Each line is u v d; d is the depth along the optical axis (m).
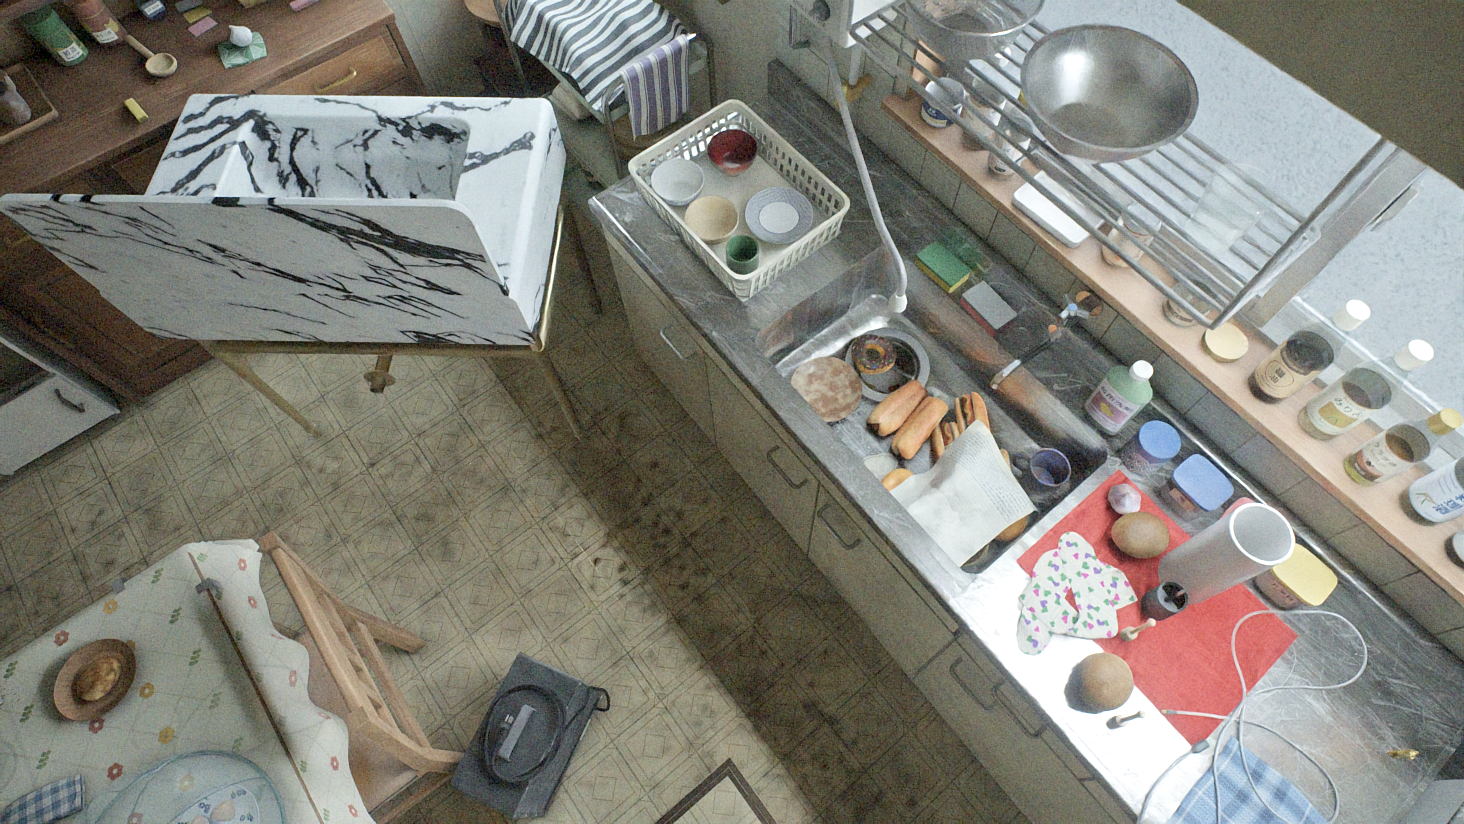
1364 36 0.598
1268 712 1.373
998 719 1.657
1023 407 1.745
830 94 1.844
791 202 1.840
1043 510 1.709
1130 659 1.412
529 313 1.789
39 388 2.236
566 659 2.181
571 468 2.425
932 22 1.072
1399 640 1.367
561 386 2.150
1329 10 0.607
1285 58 0.651
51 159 1.923
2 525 2.352
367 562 2.300
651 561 2.299
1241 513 1.294
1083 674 1.354
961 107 1.600
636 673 2.164
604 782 2.047
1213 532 1.298
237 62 2.057
